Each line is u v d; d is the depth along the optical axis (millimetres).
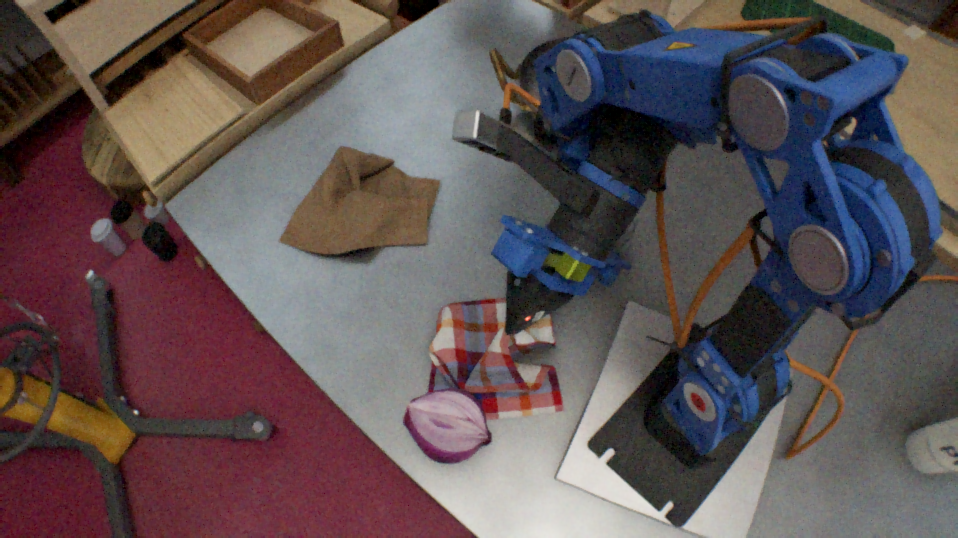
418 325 574
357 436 1366
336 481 1304
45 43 2051
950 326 551
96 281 1474
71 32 618
